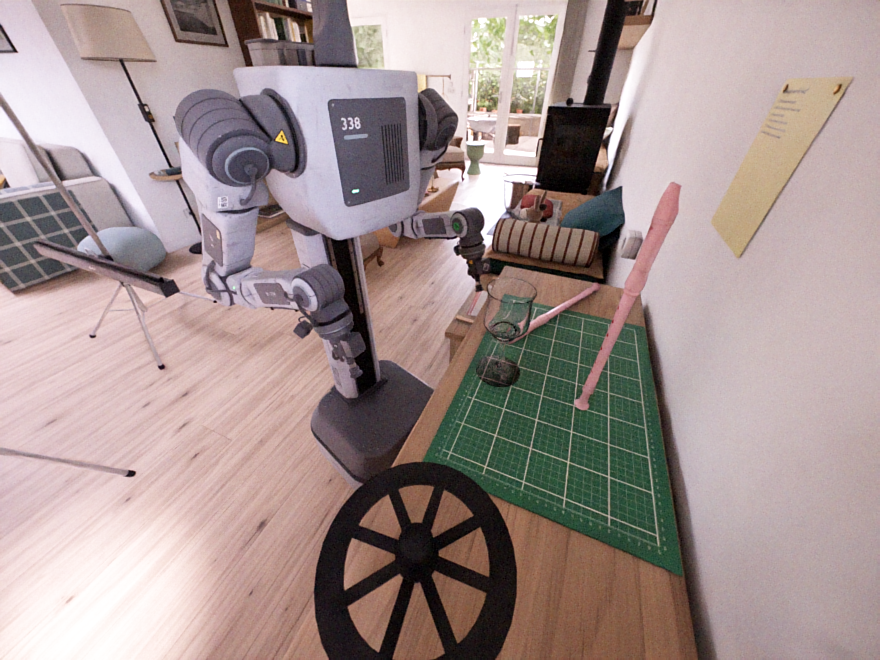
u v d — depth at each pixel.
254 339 1.831
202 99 0.421
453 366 0.563
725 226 0.468
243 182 0.475
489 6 4.732
